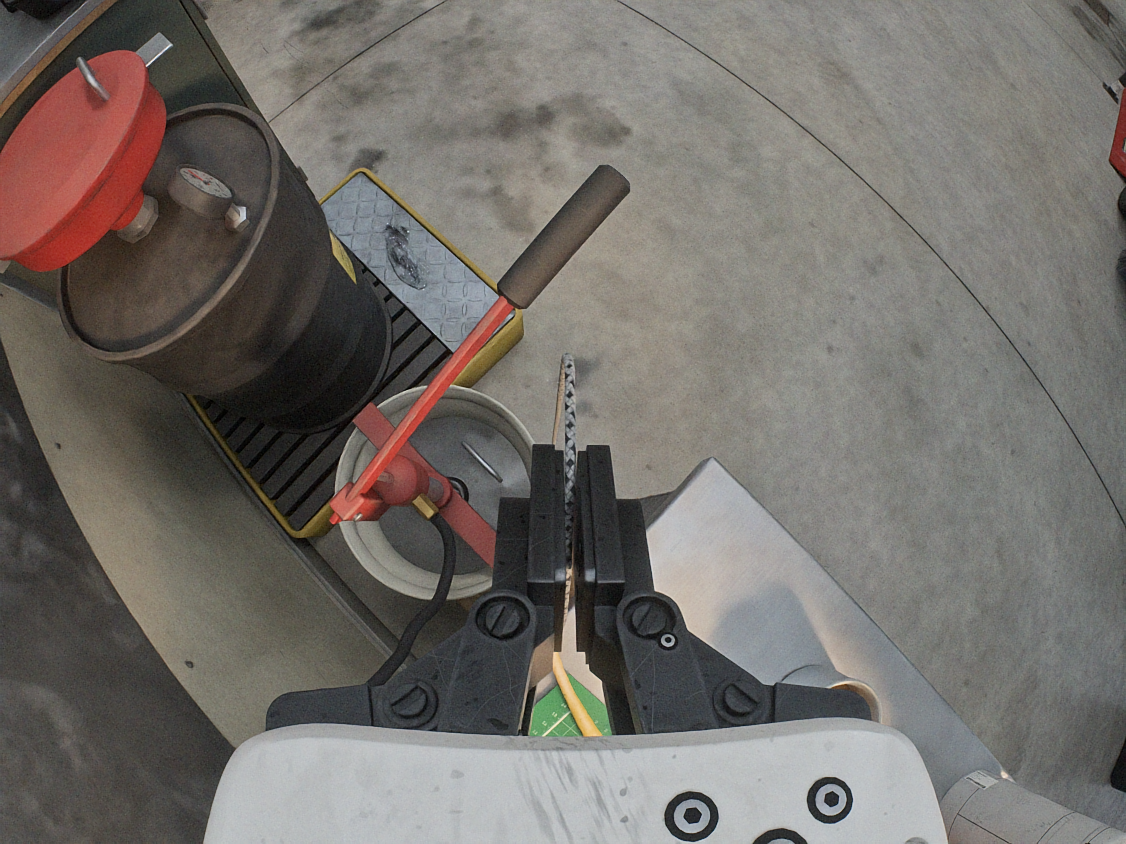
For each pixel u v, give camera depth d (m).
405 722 0.078
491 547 0.736
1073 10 1.871
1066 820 0.217
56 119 0.362
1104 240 1.442
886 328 1.306
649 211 1.336
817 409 1.260
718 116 1.405
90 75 0.333
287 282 0.650
